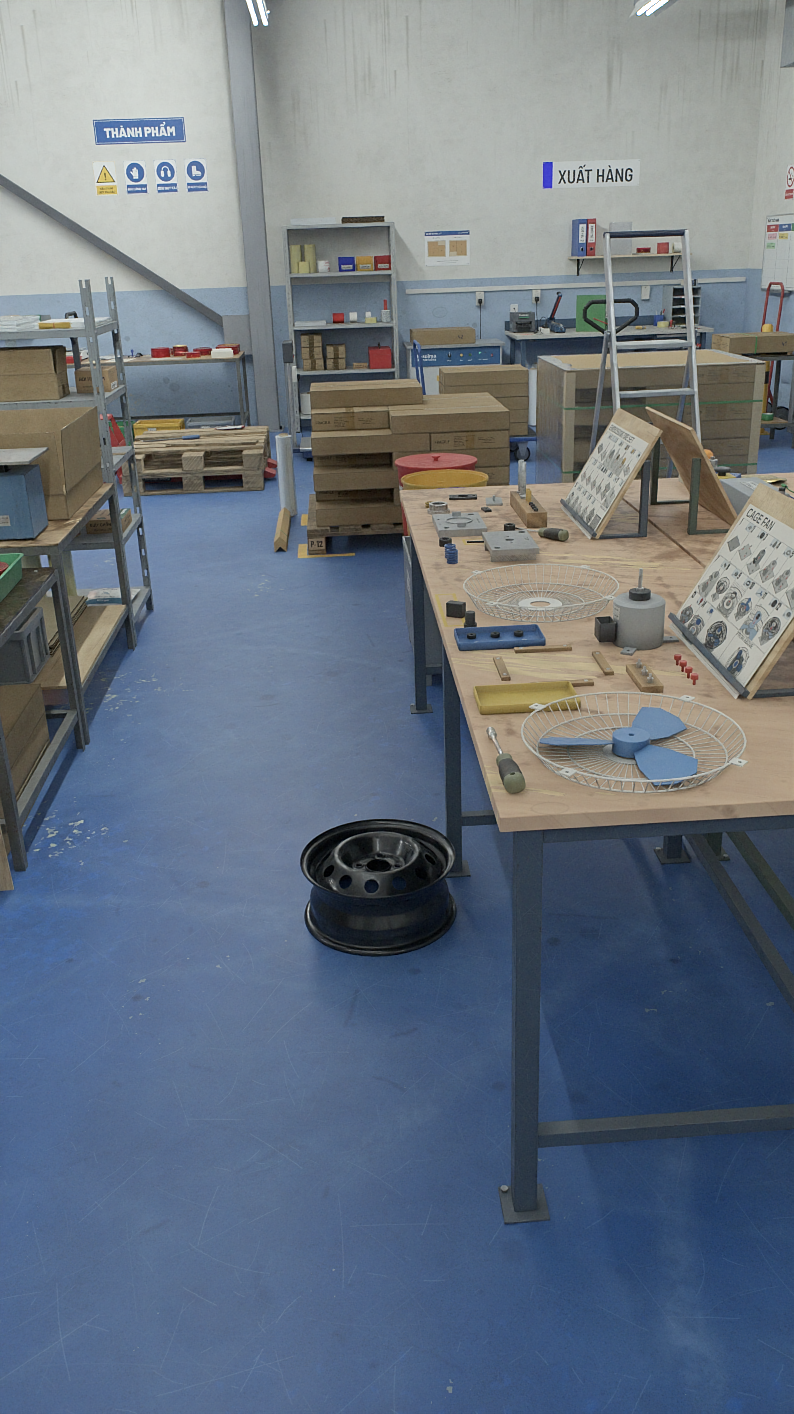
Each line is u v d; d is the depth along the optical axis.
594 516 3.147
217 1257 1.874
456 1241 1.889
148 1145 2.116
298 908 2.866
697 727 1.859
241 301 10.420
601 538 3.096
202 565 6.095
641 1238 1.882
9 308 10.314
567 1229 1.904
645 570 2.787
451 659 2.231
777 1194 1.959
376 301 10.497
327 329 10.563
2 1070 2.327
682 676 2.100
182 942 2.741
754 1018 2.403
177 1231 1.927
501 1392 1.637
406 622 5.042
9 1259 1.884
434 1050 2.341
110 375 4.712
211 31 9.582
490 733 1.850
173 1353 1.713
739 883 2.908
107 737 3.936
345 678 4.404
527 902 1.697
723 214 10.403
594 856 3.061
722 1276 1.808
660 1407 1.608
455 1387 1.646
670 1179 1.998
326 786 3.517
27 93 9.669
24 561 5.048
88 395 4.602
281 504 7.094
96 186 9.974
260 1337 1.733
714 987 2.507
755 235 10.365
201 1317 1.769
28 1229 1.942
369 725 3.959
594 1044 2.342
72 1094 2.253
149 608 5.350
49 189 9.962
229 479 8.425
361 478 6.148
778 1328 1.718
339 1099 2.215
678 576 2.727
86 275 10.250
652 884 2.918
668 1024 2.394
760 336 8.551
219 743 3.856
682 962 2.598
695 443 3.011
